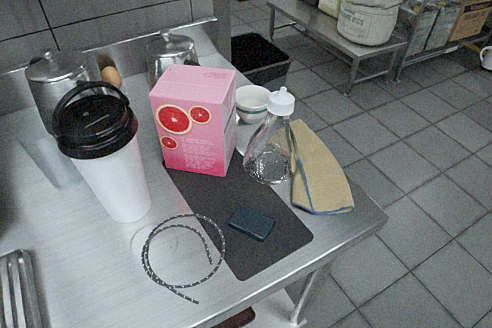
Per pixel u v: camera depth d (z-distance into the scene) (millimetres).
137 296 392
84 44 658
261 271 418
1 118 628
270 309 972
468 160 1746
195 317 376
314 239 451
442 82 2295
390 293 1238
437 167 1707
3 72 585
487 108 2090
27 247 433
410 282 1267
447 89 2233
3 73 583
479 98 2169
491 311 1177
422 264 1321
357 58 1877
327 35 2040
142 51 702
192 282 407
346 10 1879
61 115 351
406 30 2065
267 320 949
